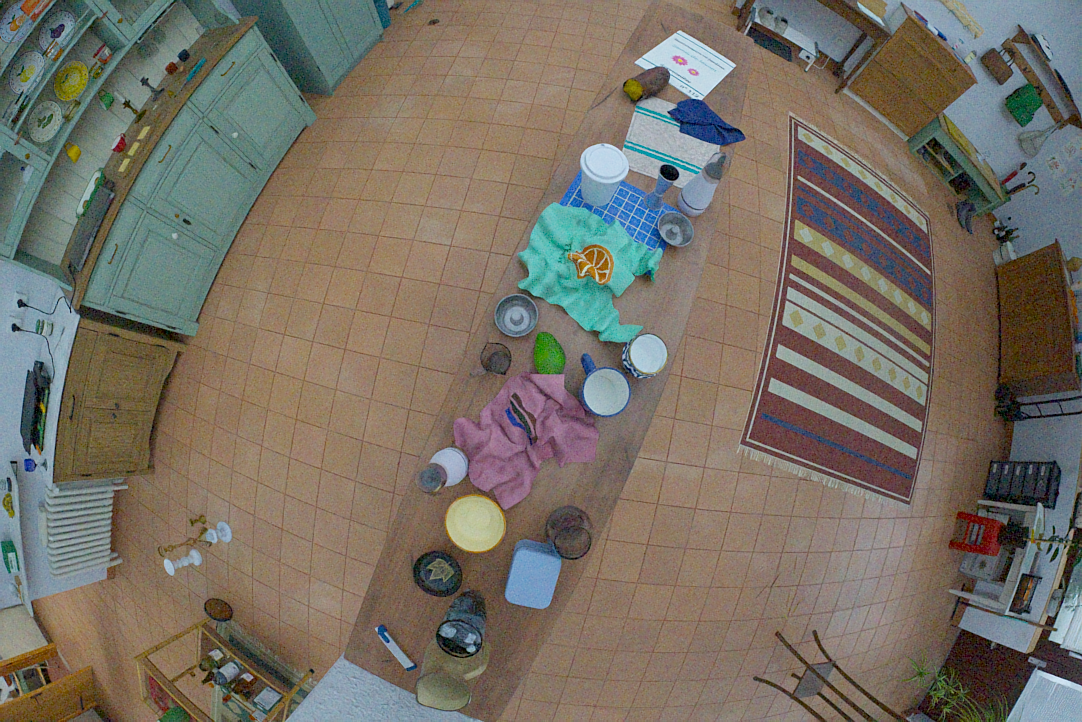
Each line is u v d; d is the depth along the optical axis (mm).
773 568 1554
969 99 1240
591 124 793
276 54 1575
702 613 1527
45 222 690
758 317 1744
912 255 1820
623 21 2065
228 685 1124
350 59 1865
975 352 1725
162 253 1295
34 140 436
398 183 1842
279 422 1658
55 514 899
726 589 1544
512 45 2006
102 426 1141
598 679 1478
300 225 1811
